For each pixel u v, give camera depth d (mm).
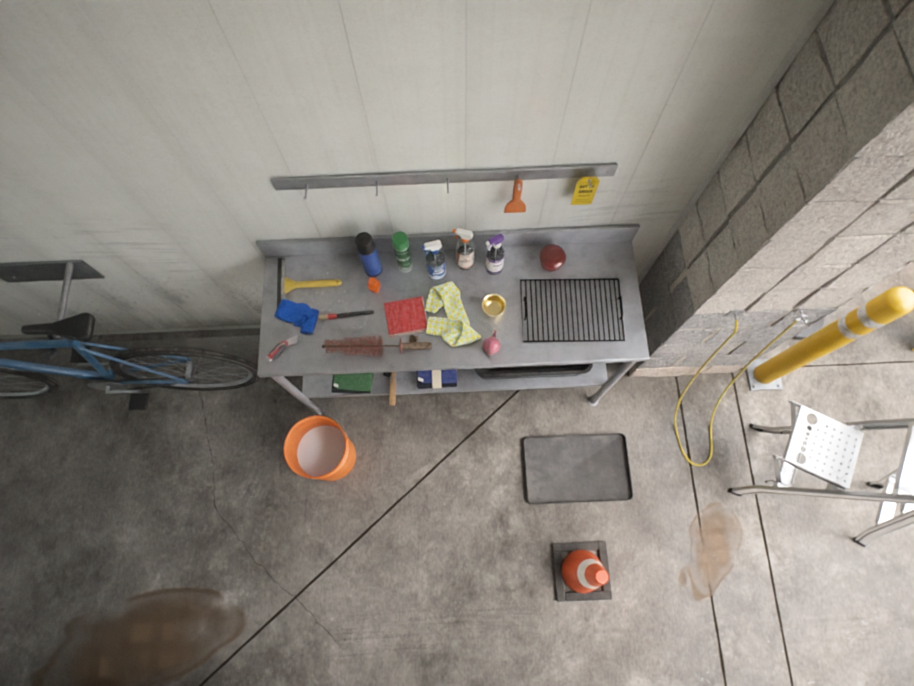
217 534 2990
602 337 2361
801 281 2037
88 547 2979
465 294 2427
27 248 2376
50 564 2955
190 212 2171
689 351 2803
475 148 1880
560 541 2957
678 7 1400
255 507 3029
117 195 2049
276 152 1861
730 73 1613
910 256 1874
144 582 2923
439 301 2402
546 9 1392
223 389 3064
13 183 1957
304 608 2876
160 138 1773
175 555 2961
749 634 2812
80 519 3022
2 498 3061
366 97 1646
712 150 1940
